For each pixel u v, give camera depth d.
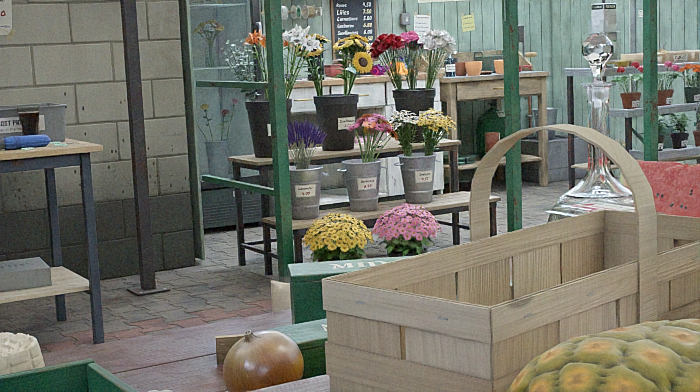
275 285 4.207
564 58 8.927
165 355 1.344
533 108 8.836
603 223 1.037
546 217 7.003
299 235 5.319
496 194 8.086
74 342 4.519
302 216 5.437
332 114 5.841
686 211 1.686
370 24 8.136
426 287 0.868
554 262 0.988
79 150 4.280
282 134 5.135
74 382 1.131
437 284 0.877
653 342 0.540
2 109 4.407
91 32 5.547
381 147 5.917
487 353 0.693
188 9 5.817
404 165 5.761
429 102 6.115
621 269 0.787
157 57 5.736
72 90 5.528
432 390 0.728
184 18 5.848
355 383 0.782
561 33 8.925
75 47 5.515
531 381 0.541
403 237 5.226
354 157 5.824
